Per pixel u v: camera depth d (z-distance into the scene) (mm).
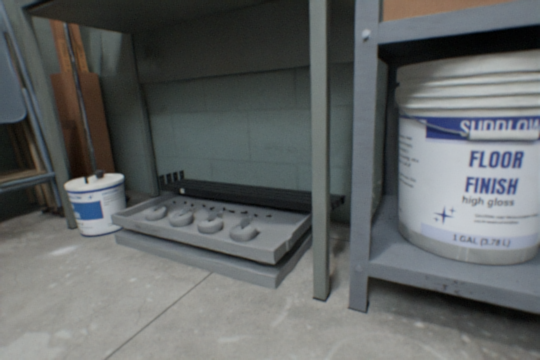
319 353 516
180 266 820
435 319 580
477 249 540
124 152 1548
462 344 519
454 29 425
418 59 824
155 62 1241
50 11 925
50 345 561
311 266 790
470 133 480
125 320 619
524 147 471
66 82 1341
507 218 510
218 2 927
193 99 1244
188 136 1308
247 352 525
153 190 1436
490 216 515
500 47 735
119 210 1068
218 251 823
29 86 1115
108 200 1023
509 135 461
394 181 944
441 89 506
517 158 477
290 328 577
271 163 1142
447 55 790
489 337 531
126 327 598
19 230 1124
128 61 1370
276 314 617
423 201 584
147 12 985
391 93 881
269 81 1062
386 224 742
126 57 1370
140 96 1325
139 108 1341
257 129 1134
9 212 1308
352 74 924
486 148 486
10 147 1292
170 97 1302
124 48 1362
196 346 544
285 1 925
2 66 1055
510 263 539
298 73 1004
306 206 900
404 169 628
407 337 540
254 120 1131
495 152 483
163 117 1352
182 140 1331
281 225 873
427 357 496
